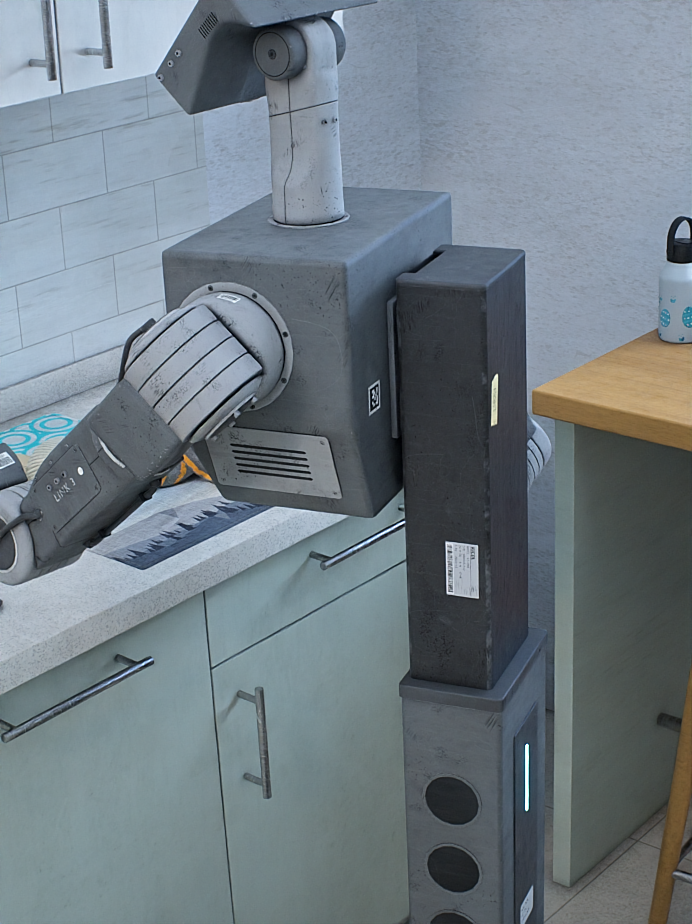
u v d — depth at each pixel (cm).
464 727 176.5
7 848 201.3
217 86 165.2
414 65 322.4
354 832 256.1
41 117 255.6
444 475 168.6
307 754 243.1
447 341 163.4
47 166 258.6
